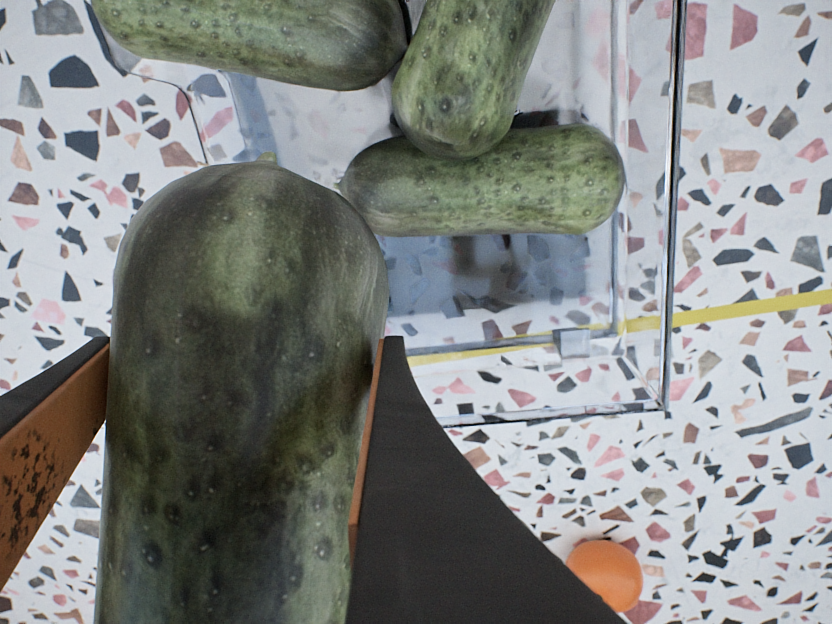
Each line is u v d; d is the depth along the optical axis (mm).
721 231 447
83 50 417
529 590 62
